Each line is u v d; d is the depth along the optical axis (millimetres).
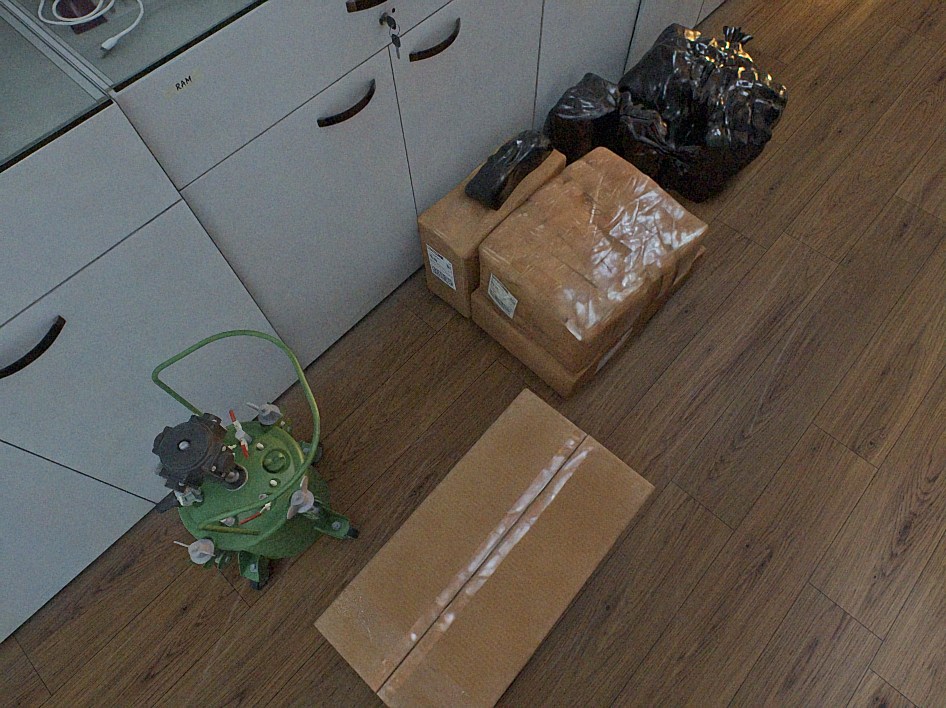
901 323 1720
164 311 1126
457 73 1369
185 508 1181
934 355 1672
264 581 1425
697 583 1423
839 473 1531
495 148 1714
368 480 1560
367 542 1489
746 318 1743
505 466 1137
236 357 1382
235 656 1382
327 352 1734
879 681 1321
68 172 832
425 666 988
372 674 984
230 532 1024
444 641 1004
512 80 1561
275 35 957
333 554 1478
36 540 1251
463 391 1665
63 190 842
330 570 1461
